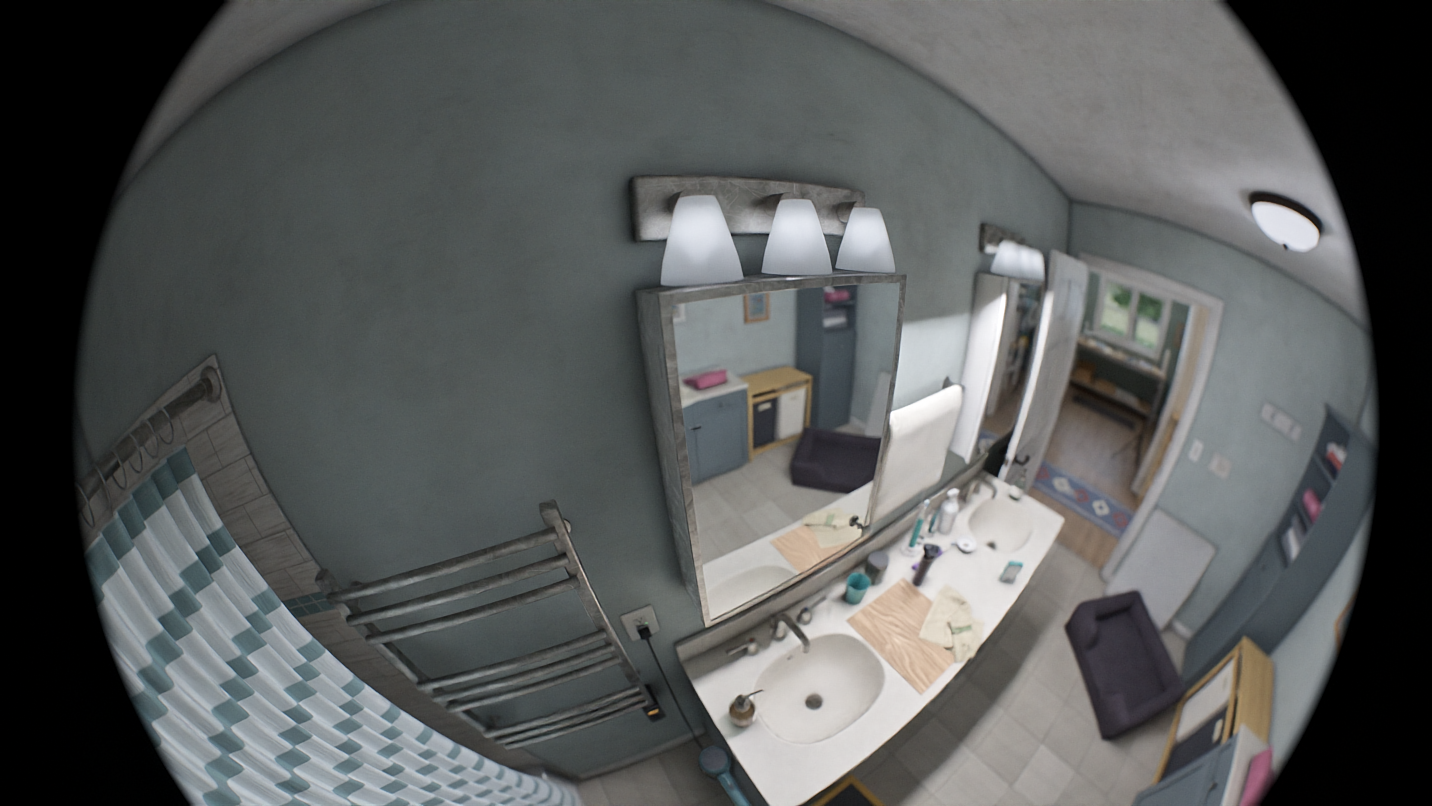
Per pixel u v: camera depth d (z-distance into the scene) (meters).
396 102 0.229
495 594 0.601
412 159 0.286
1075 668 1.203
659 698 1.053
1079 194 1.189
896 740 1.225
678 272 0.439
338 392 0.341
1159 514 1.222
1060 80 0.353
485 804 0.442
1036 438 1.742
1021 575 1.069
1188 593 0.907
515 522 0.573
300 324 0.273
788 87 0.483
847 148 0.591
